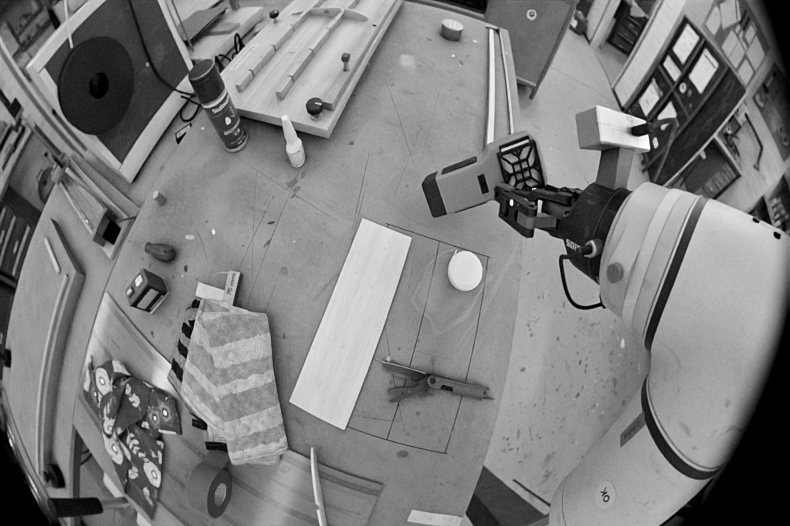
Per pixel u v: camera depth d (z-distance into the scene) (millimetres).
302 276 348
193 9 2457
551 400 840
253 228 381
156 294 299
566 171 1452
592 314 1012
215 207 397
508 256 357
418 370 290
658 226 82
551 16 1218
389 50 593
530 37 1408
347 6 601
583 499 62
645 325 79
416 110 493
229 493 185
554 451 703
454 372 286
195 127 488
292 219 388
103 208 399
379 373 289
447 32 611
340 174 425
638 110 1558
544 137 1587
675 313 57
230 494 186
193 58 717
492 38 629
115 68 353
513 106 510
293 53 524
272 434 229
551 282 1123
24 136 622
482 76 555
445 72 555
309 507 194
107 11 305
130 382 226
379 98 509
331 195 407
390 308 328
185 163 443
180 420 232
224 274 346
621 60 2476
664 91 1156
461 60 582
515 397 879
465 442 239
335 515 190
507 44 641
